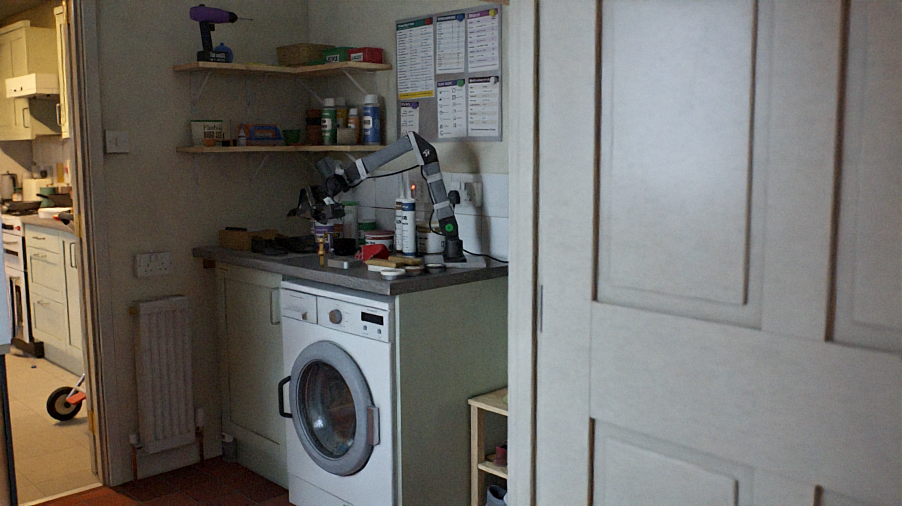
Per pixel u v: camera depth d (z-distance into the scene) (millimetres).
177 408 3254
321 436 2841
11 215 5238
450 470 2707
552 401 1452
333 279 2656
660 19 1223
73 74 3045
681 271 1235
